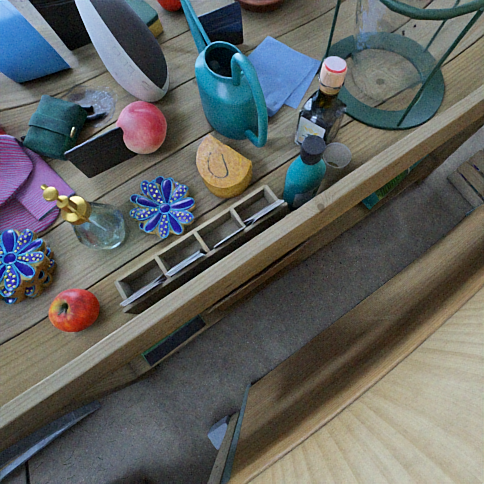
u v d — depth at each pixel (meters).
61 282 0.447
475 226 0.896
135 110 0.446
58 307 0.381
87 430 1.092
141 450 1.074
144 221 0.453
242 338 1.191
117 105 0.539
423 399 0.253
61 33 0.552
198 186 0.493
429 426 0.216
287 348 1.181
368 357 0.510
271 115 0.526
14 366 0.414
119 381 0.843
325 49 0.580
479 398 0.210
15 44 0.509
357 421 0.299
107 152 0.459
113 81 0.556
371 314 0.815
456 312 0.377
